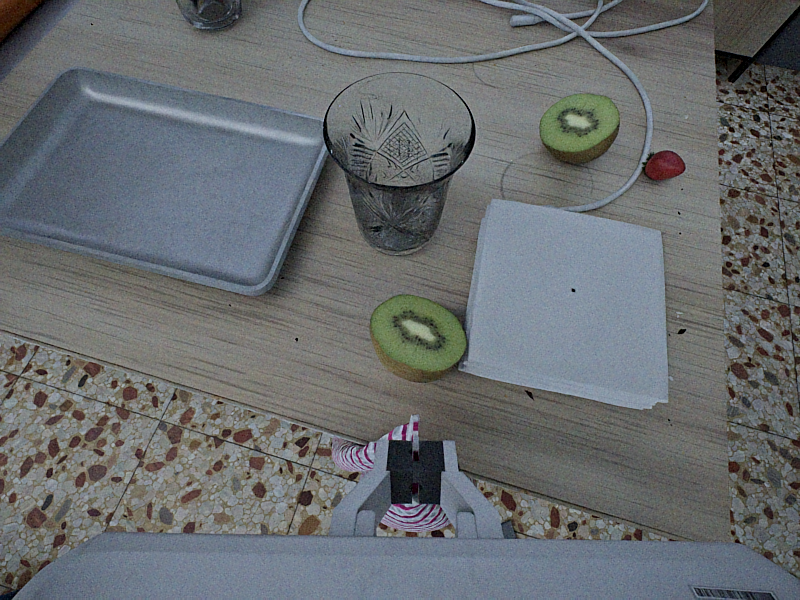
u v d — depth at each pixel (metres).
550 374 0.220
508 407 0.245
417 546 0.105
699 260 0.290
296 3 0.387
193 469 1.036
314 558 0.102
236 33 0.368
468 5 0.394
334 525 0.119
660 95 0.354
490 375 0.240
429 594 0.094
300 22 0.369
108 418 1.077
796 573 0.990
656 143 0.332
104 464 1.034
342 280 0.275
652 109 0.347
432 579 0.097
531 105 0.345
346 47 0.365
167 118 0.324
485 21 0.386
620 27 0.389
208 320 0.261
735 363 1.194
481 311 0.233
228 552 0.104
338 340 0.258
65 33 0.360
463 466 0.232
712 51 0.380
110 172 0.302
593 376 0.221
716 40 1.524
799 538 1.020
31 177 0.297
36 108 0.301
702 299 0.278
